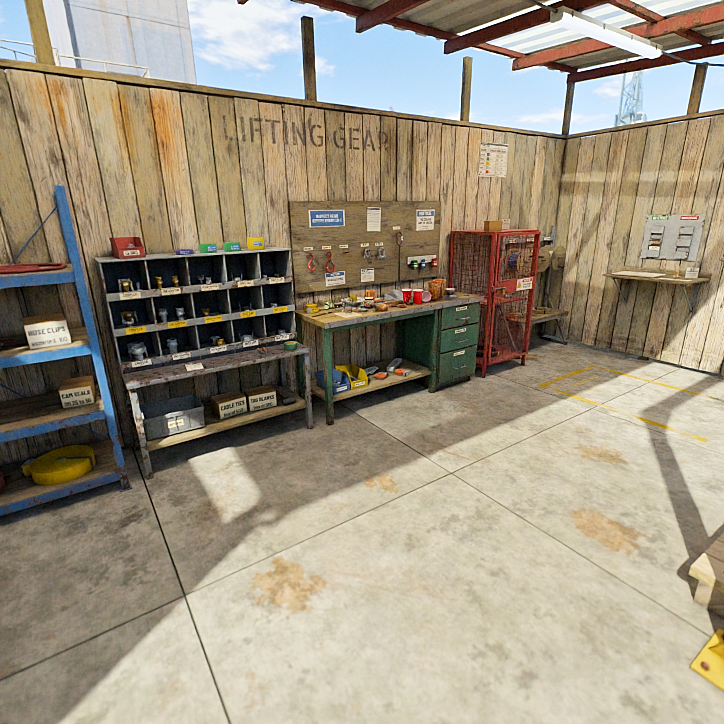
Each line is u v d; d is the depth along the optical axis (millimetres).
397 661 1721
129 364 2906
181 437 3048
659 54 3780
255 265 3297
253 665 1717
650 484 2791
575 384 4417
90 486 2730
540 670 1676
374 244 4107
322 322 3361
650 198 4698
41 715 1559
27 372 2873
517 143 4876
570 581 2075
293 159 3504
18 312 2766
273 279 3322
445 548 2295
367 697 1595
